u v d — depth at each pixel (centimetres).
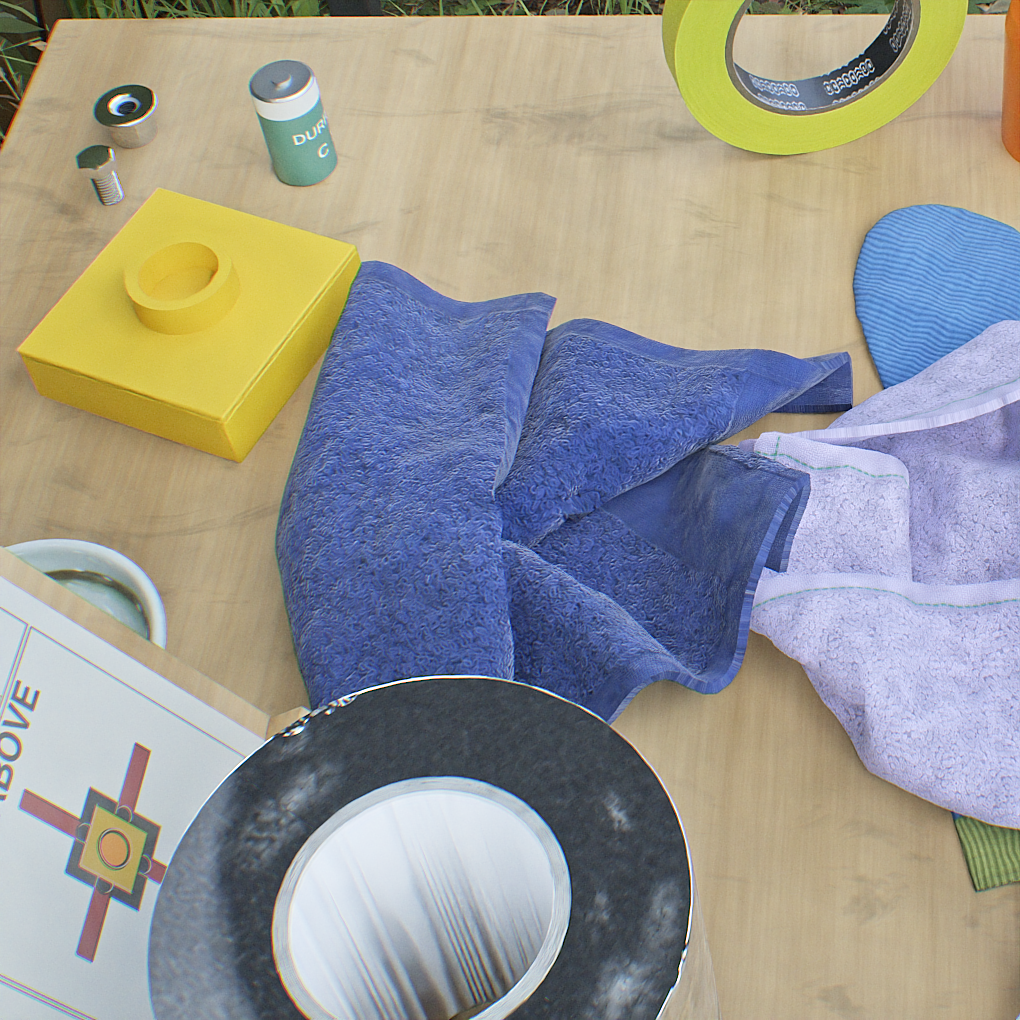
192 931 50.7
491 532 68.8
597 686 67.6
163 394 75.8
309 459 72.5
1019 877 64.9
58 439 77.9
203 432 76.3
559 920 50.8
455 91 90.5
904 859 65.8
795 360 75.3
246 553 74.3
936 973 63.2
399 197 86.2
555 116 89.3
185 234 79.3
